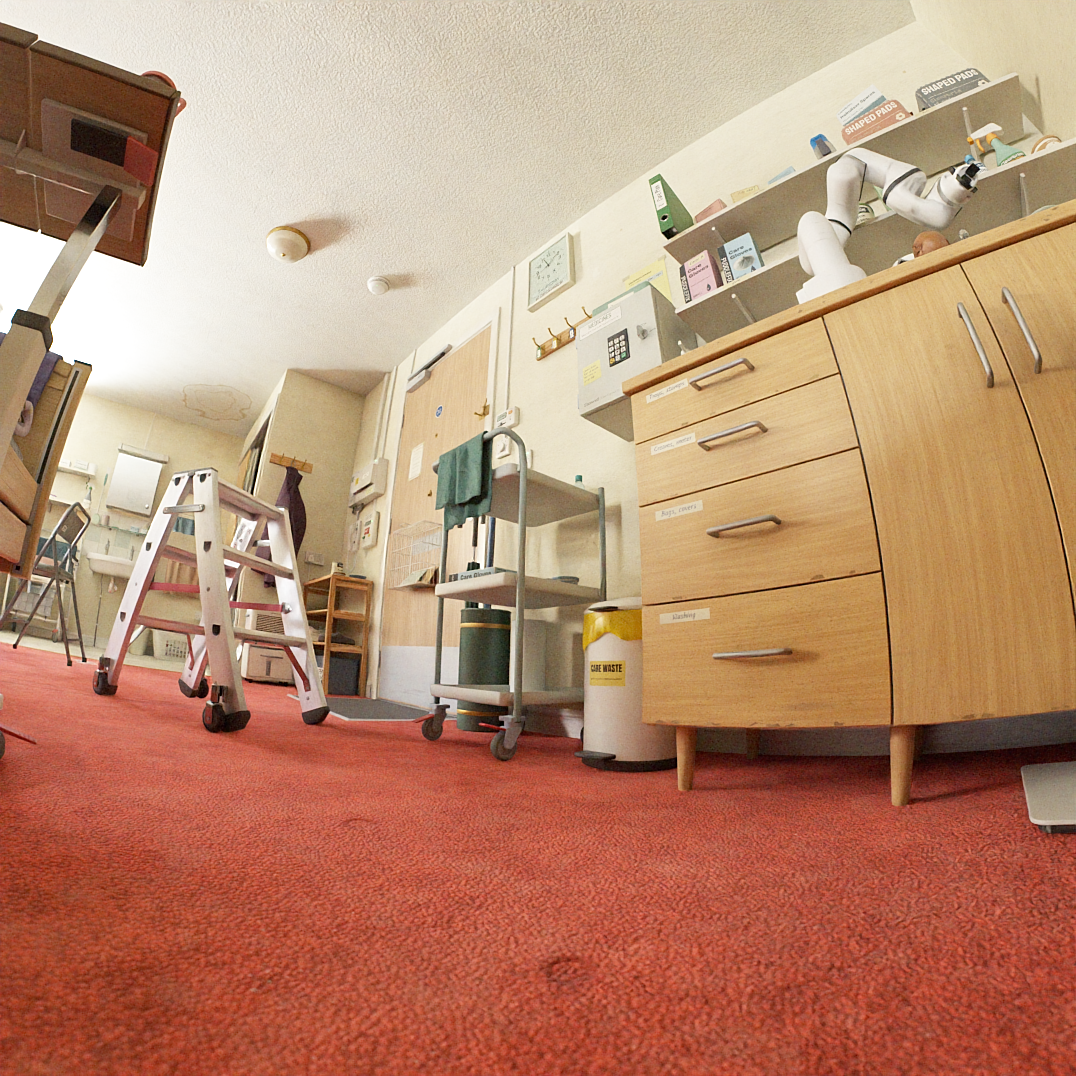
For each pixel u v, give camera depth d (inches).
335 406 146.30
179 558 56.23
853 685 23.09
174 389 142.89
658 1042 7.11
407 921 13.16
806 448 28.48
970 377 20.42
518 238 91.79
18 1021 3.73
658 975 9.98
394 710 82.96
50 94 13.41
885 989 6.97
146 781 21.84
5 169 16.42
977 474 19.71
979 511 19.38
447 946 11.77
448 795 30.78
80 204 20.87
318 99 57.93
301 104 58.28
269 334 119.92
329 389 145.79
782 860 16.98
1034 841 11.12
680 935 12.14
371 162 71.96
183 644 139.74
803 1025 6.66
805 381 29.17
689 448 35.72
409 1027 7.66
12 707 27.36
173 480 53.67
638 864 18.76
